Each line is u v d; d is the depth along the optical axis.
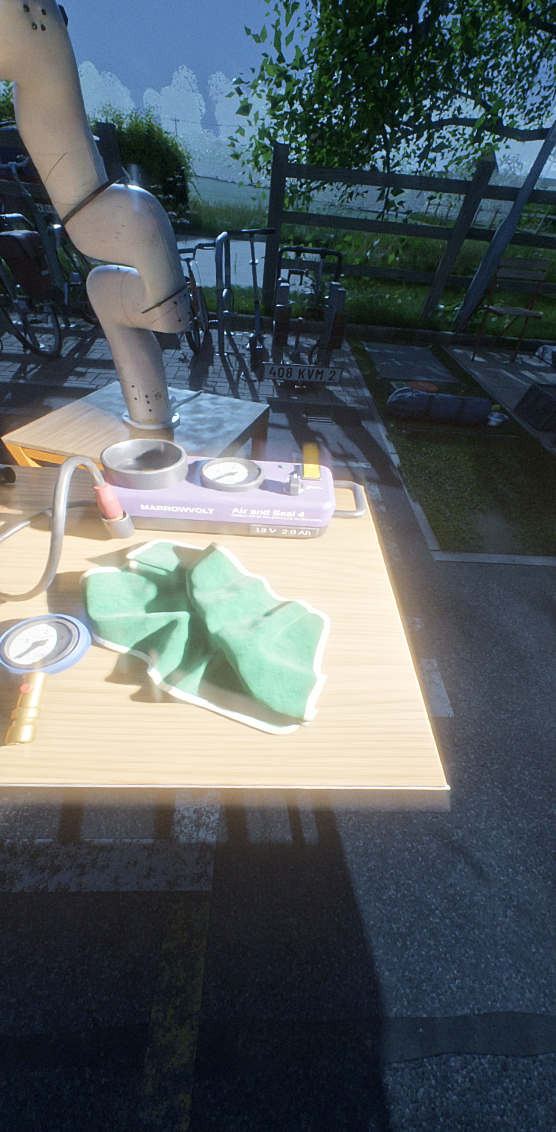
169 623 0.316
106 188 0.468
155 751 0.263
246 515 0.390
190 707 0.287
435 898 0.747
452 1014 0.642
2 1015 0.605
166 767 0.256
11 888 0.711
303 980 0.657
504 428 2.393
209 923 0.698
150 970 0.651
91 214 0.490
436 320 3.993
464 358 3.442
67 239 2.886
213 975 0.653
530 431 2.394
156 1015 0.616
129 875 0.736
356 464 1.931
